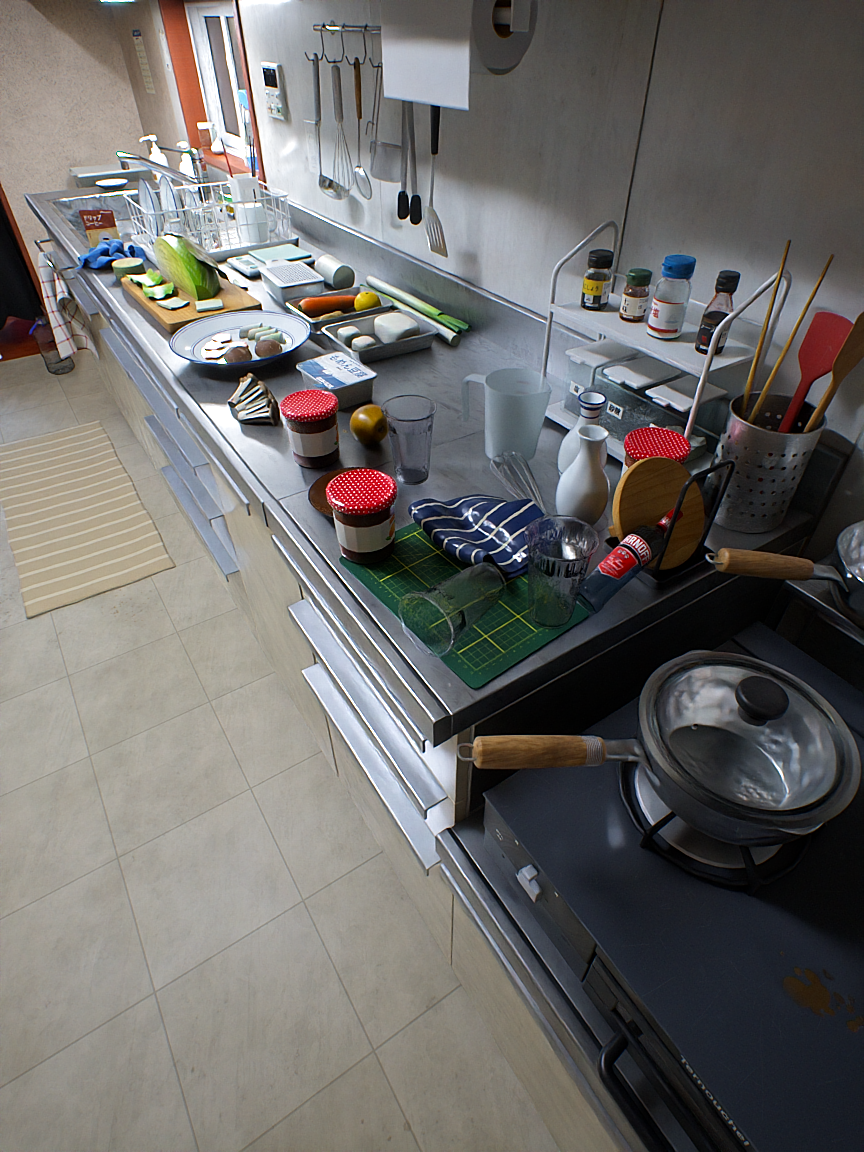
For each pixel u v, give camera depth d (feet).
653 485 2.537
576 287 3.657
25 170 9.720
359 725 3.426
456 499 2.902
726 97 2.606
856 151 2.301
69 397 10.028
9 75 9.063
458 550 2.519
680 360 2.674
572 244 3.566
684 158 2.849
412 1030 3.770
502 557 2.643
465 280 4.541
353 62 4.291
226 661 5.925
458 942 3.346
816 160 2.418
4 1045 3.732
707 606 2.784
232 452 3.323
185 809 4.828
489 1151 3.368
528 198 3.718
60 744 5.266
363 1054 3.685
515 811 2.116
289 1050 3.703
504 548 2.679
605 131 3.128
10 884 4.422
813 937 1.822
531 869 2.031
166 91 8.533
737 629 3.176
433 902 3.504
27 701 5.598
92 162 10.101
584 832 2.060
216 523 5.140
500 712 2.269
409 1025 3.789
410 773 2.623
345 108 4.997
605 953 1.798
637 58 2.856
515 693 2.253
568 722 2.659
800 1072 1.592
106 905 4.313
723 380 3.090
